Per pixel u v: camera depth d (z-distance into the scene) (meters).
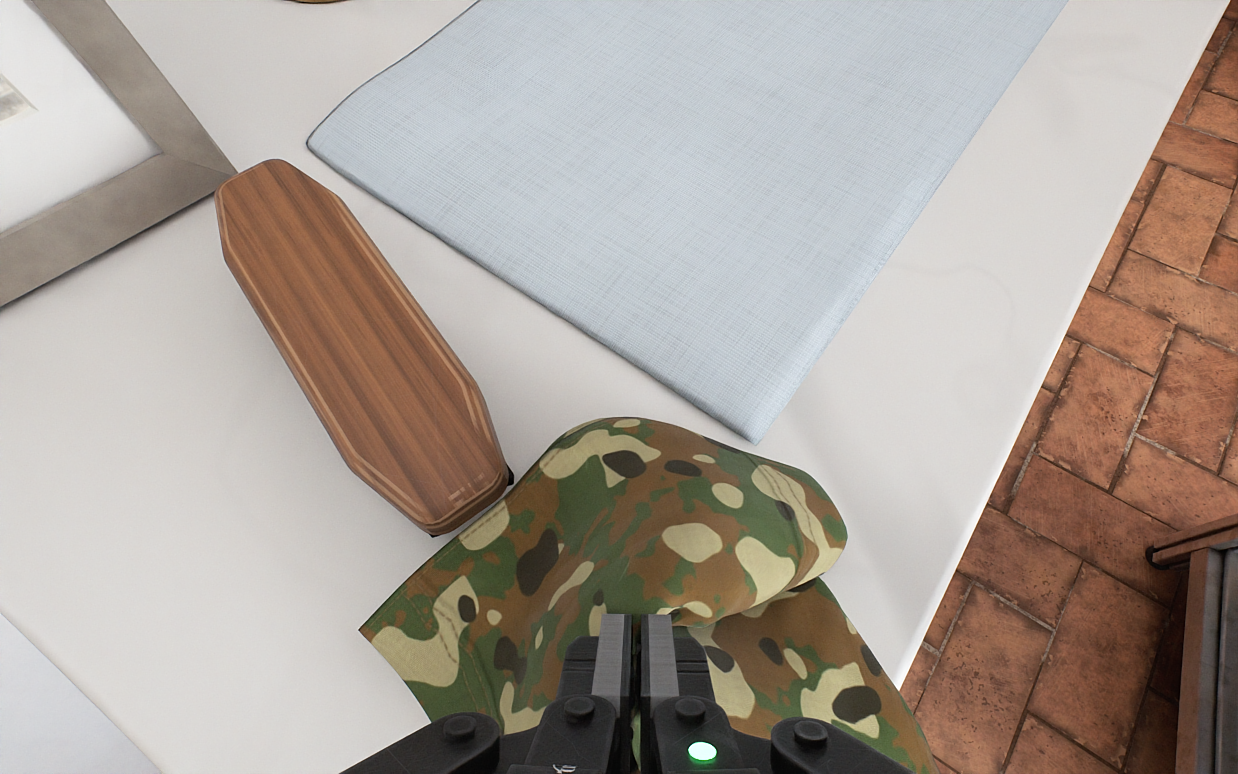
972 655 1.074
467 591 0.219
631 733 0.135
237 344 0.276
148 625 0.228
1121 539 1.152
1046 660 1.070
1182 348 1.313
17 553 0.239
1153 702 1.043
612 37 0.347
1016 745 1.019
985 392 0.261
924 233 0.295
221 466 0.252
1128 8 0.357
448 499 0.204
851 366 0.267
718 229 0.290
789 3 0.356
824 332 0.262
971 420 0.256
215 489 0.248
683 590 0.162
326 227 0.251
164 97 0.274
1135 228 1.444
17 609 0.231
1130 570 1.129
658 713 0.111
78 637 0.226
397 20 0.364
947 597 1.114
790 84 0.329
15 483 0.251
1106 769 1.005
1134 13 0.355
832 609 0.211
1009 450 0.252
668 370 0.261
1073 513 1.173
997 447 0.251
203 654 0.223
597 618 0.166
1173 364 1.298
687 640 0.148
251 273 0.243
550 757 0.100
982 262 0.288
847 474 0.247
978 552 1.146
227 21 0.365
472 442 0.212
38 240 0.279
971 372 0.265
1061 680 1.057
